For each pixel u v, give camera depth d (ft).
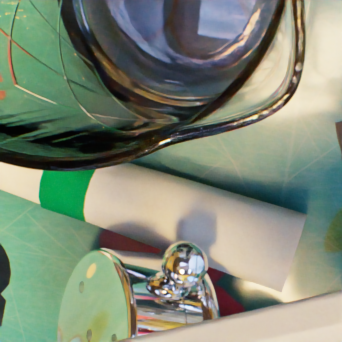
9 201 1.010
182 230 0.894
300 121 0.937
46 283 1.038
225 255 0.898
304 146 0.946
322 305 0.299
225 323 0.305
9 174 0.917
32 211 1.010
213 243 0.893
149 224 0.901
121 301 0.801
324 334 0.286
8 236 1.024
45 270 1.032
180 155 0.966
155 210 0.895
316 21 0.902
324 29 0.903
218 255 0.900
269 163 0.957
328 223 0.970
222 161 0.963
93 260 0.870
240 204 0.902
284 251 0.883
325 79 0.920
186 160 0.967
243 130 0.948
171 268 0.812
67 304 0.923
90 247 1.016
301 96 0.929
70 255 1.022
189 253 0.813
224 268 0.918
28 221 1.015
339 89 0.921
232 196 0.916
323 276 0.991
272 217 0.896
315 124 0.937
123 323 0.793
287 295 1.004
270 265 0.890
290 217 0.903
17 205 1.010
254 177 0.964
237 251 0.891
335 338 0.283
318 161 0.949
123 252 0.855
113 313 0.815
